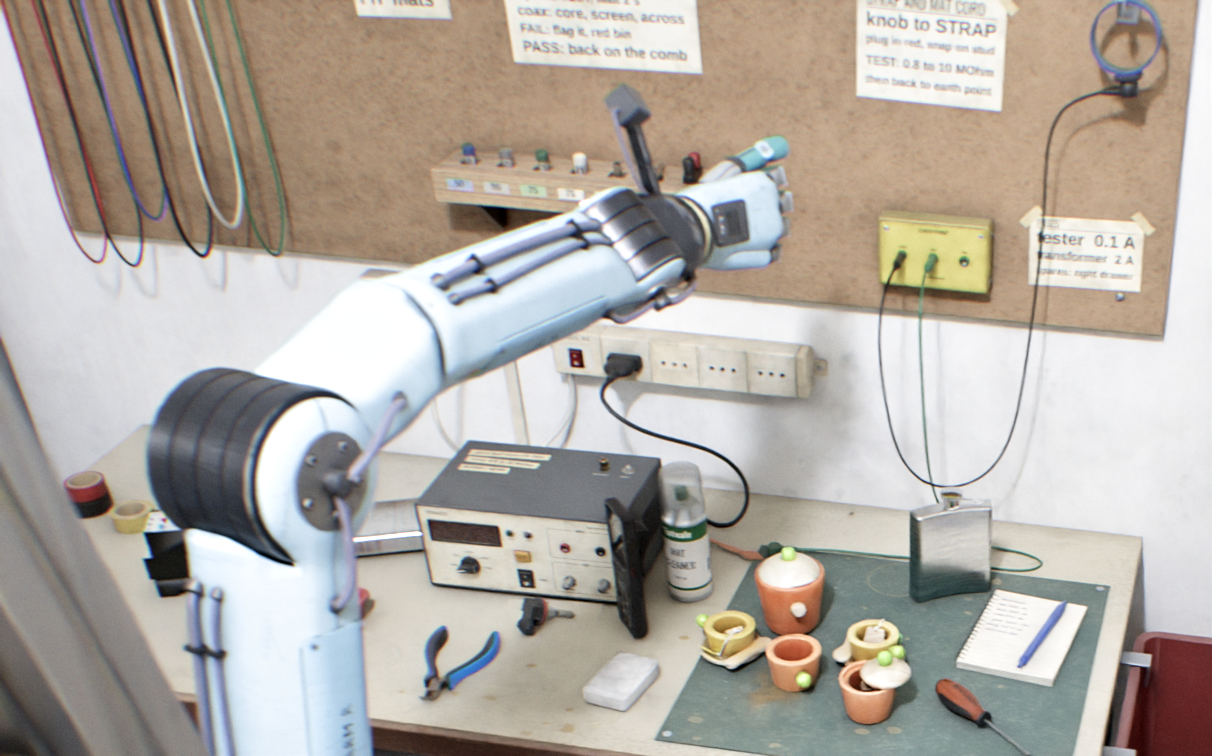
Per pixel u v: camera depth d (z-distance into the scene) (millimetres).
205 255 1853
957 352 1849
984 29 1611
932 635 1767
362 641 1025
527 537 1754
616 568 1728
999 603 1804
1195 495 1905
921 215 1730
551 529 1749
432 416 2030
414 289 1029
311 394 942
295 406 931
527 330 1109
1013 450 1912
